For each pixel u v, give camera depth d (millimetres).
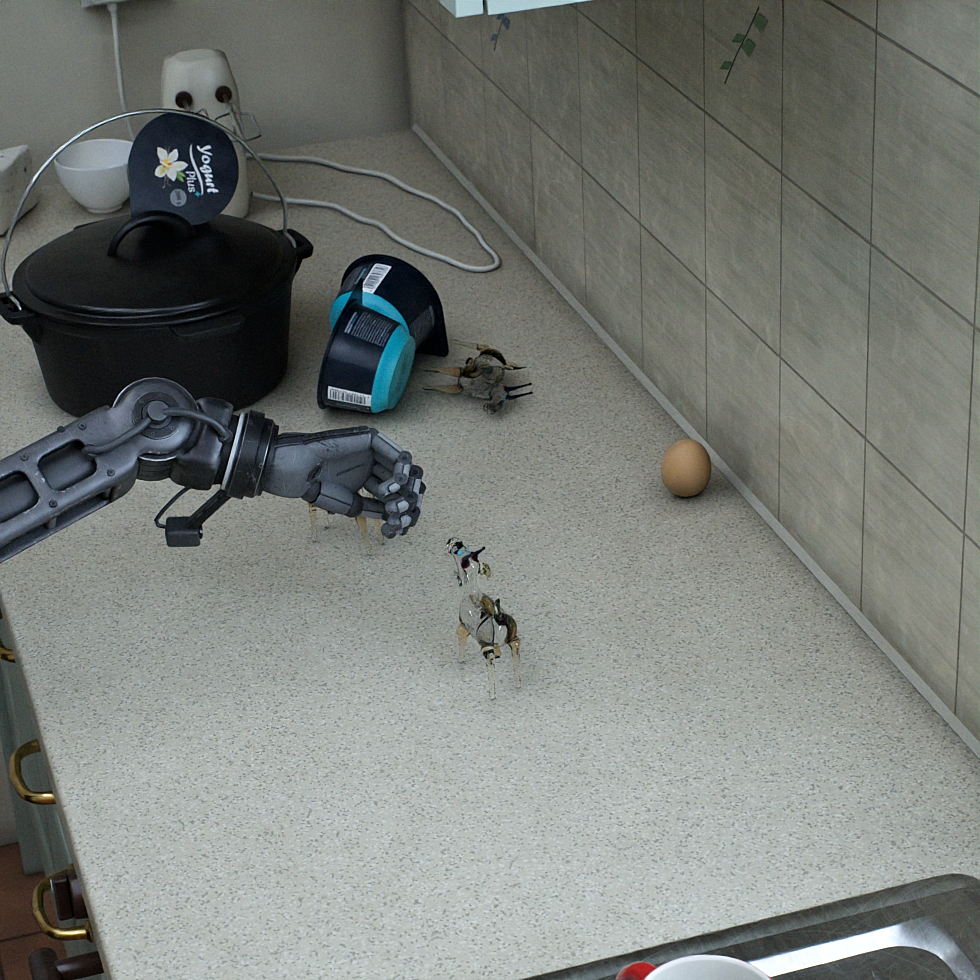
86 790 1691
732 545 1949
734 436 2026
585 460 2091
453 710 1757
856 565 1828
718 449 2069
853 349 1758
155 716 1769
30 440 2177
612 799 1651
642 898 1555
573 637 1838
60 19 2727
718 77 1911
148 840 1636
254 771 1701
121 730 1755
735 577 1905
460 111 2652
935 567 1693
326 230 2585
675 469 1996
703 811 1634
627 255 2203
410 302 2228
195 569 1957
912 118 1597
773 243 1866
